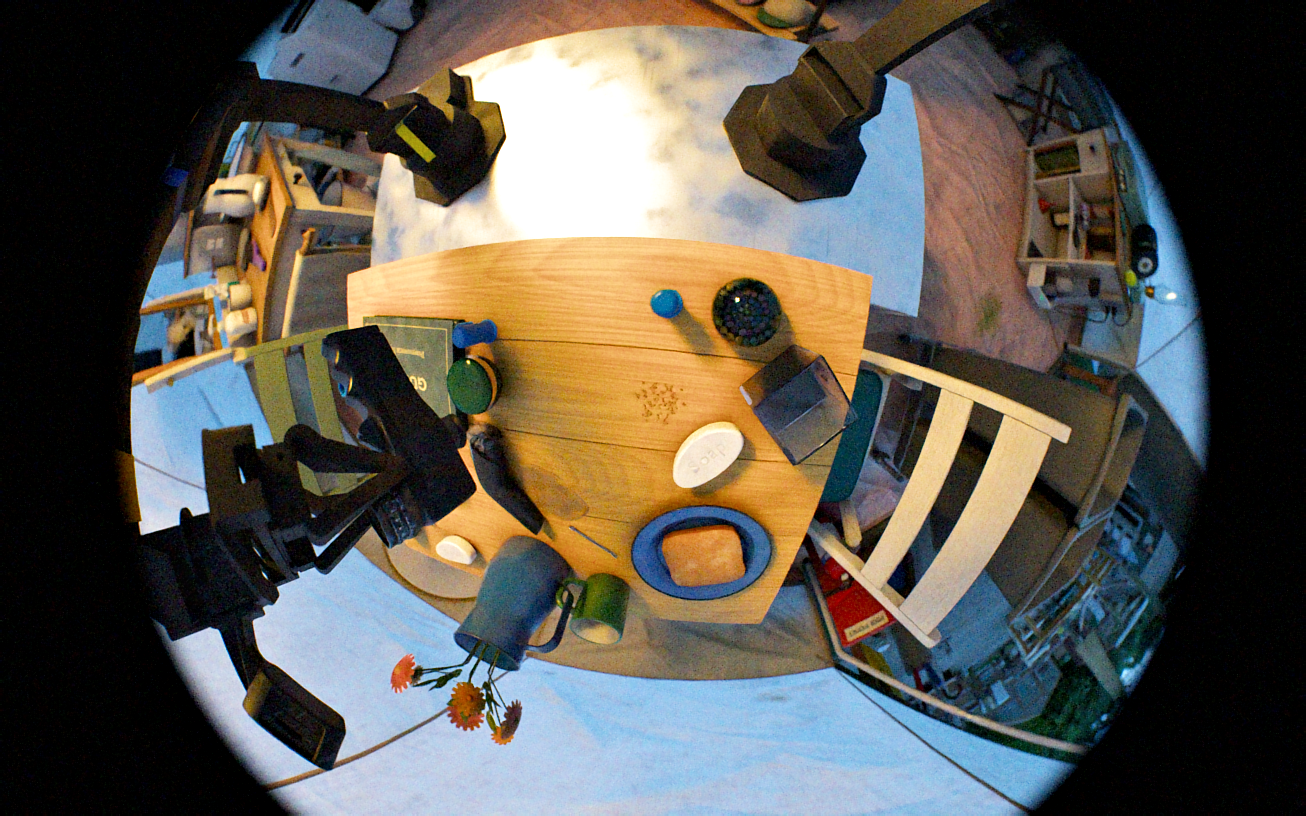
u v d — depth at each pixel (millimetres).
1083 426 196
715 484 373
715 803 183
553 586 389
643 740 382
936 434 336
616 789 215
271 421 292
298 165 666
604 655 916
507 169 338
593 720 453
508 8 459
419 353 327
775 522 386
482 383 302
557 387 348
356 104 103
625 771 268
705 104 288
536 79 275
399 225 369
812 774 214
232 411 406
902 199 298
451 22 442
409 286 318
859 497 1144
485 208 361
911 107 225
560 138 319
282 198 196
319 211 308
